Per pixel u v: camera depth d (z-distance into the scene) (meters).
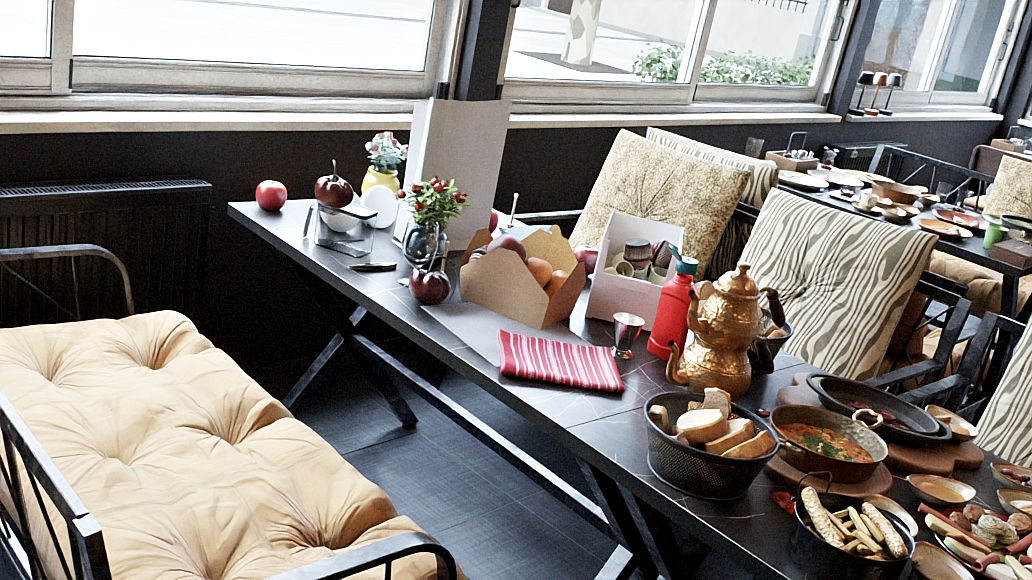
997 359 3.270
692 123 4.344
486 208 2.454
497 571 2.495
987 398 3.327
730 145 4.708
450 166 2.334
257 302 3.050
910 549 1.384
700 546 1.986
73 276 2.320
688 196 3.075
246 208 2.439
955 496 1.649
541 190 3.828
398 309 2.011
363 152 3.130
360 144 3.110
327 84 3.074
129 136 2.566
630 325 1.953
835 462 1.593
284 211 2.473
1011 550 1.516
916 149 6.344
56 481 1.161
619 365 1.951
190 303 2.721
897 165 5.888
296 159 2.959
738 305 1.800
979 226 3.826
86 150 2.499
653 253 2.208
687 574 1.983
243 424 2.038
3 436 1.337
